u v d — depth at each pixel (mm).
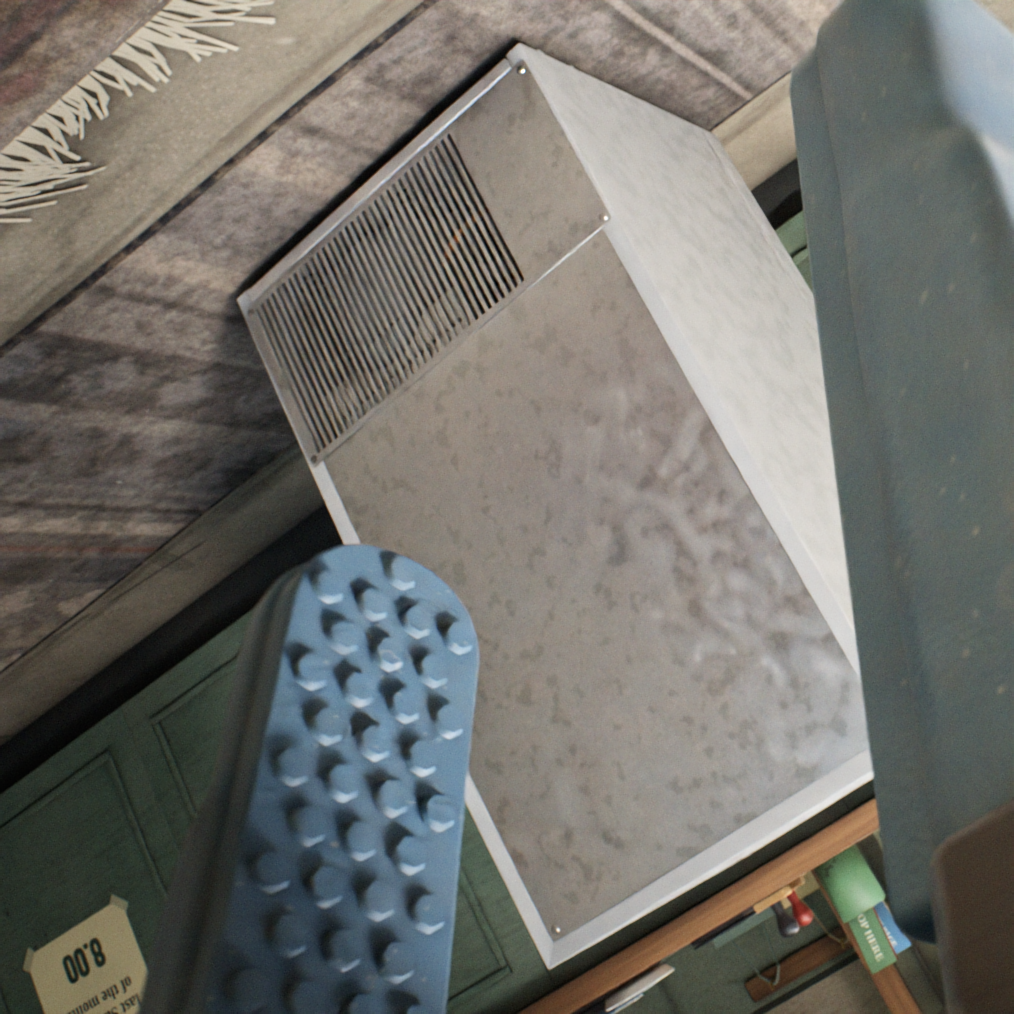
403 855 98
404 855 99
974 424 52
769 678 1257
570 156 1395
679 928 1879
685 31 1629
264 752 96
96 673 2285
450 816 104
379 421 1446
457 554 1392
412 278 1482
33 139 1168
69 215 1285
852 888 1889
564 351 1373
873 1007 3962
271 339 1512
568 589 1341
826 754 1229
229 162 1356
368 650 108
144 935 2137
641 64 1637
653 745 1290
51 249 1311
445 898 100
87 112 1181
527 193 1409
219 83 1255
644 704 1298
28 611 1933
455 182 1561
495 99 1438
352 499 1448
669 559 1306
